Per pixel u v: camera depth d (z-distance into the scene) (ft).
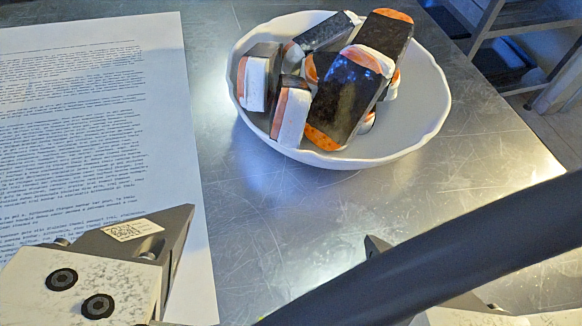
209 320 0.903
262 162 1.189
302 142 1.200
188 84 1.370
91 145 1.181
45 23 1.529
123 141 1.199
